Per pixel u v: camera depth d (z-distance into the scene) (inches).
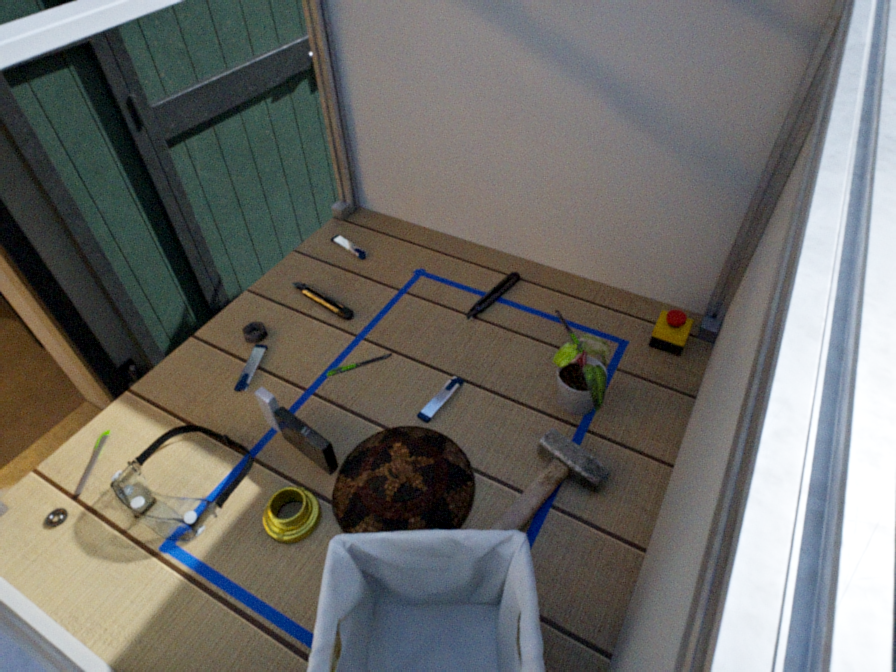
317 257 58.37
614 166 46.23
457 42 46.01
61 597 35.42
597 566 35.96
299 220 87.62
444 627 33.14
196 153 68.35
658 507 38.61
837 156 11.80
